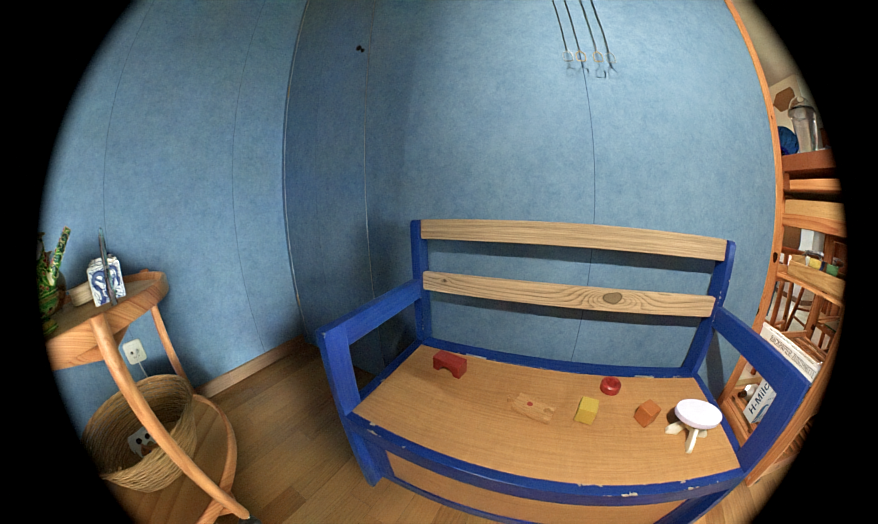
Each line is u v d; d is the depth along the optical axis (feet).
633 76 0.935
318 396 2.234
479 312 1.870
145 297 0.562
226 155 1.923
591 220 1.356
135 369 0.849
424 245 1.797
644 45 0.789
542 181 1.446
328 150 2.235
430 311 2.080
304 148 2.421
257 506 0.754
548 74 1.213
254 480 0.976
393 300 1.471
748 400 0.709
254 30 1.532
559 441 0.839
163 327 1.103
